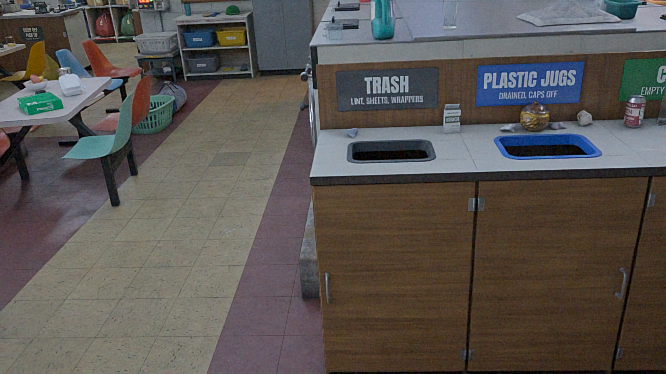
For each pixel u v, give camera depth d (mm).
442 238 1988
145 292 2953
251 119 5707
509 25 2480
